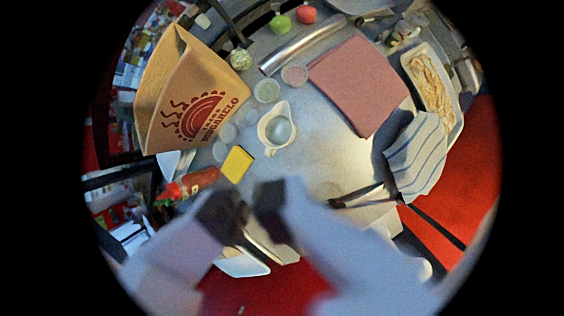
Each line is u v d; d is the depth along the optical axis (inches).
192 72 3.91
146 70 3.28
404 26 3.30
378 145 9.58
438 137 5.81
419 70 6.22
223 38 7.18
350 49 7.36
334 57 7.88
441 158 6.06
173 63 5.01
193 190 8.39
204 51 4.55
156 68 3.97
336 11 6.27
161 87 5.73
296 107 10.02
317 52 8.44
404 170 7.24
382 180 10.19
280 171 11.51
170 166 11.32
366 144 9.77
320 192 11.40
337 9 5.85
